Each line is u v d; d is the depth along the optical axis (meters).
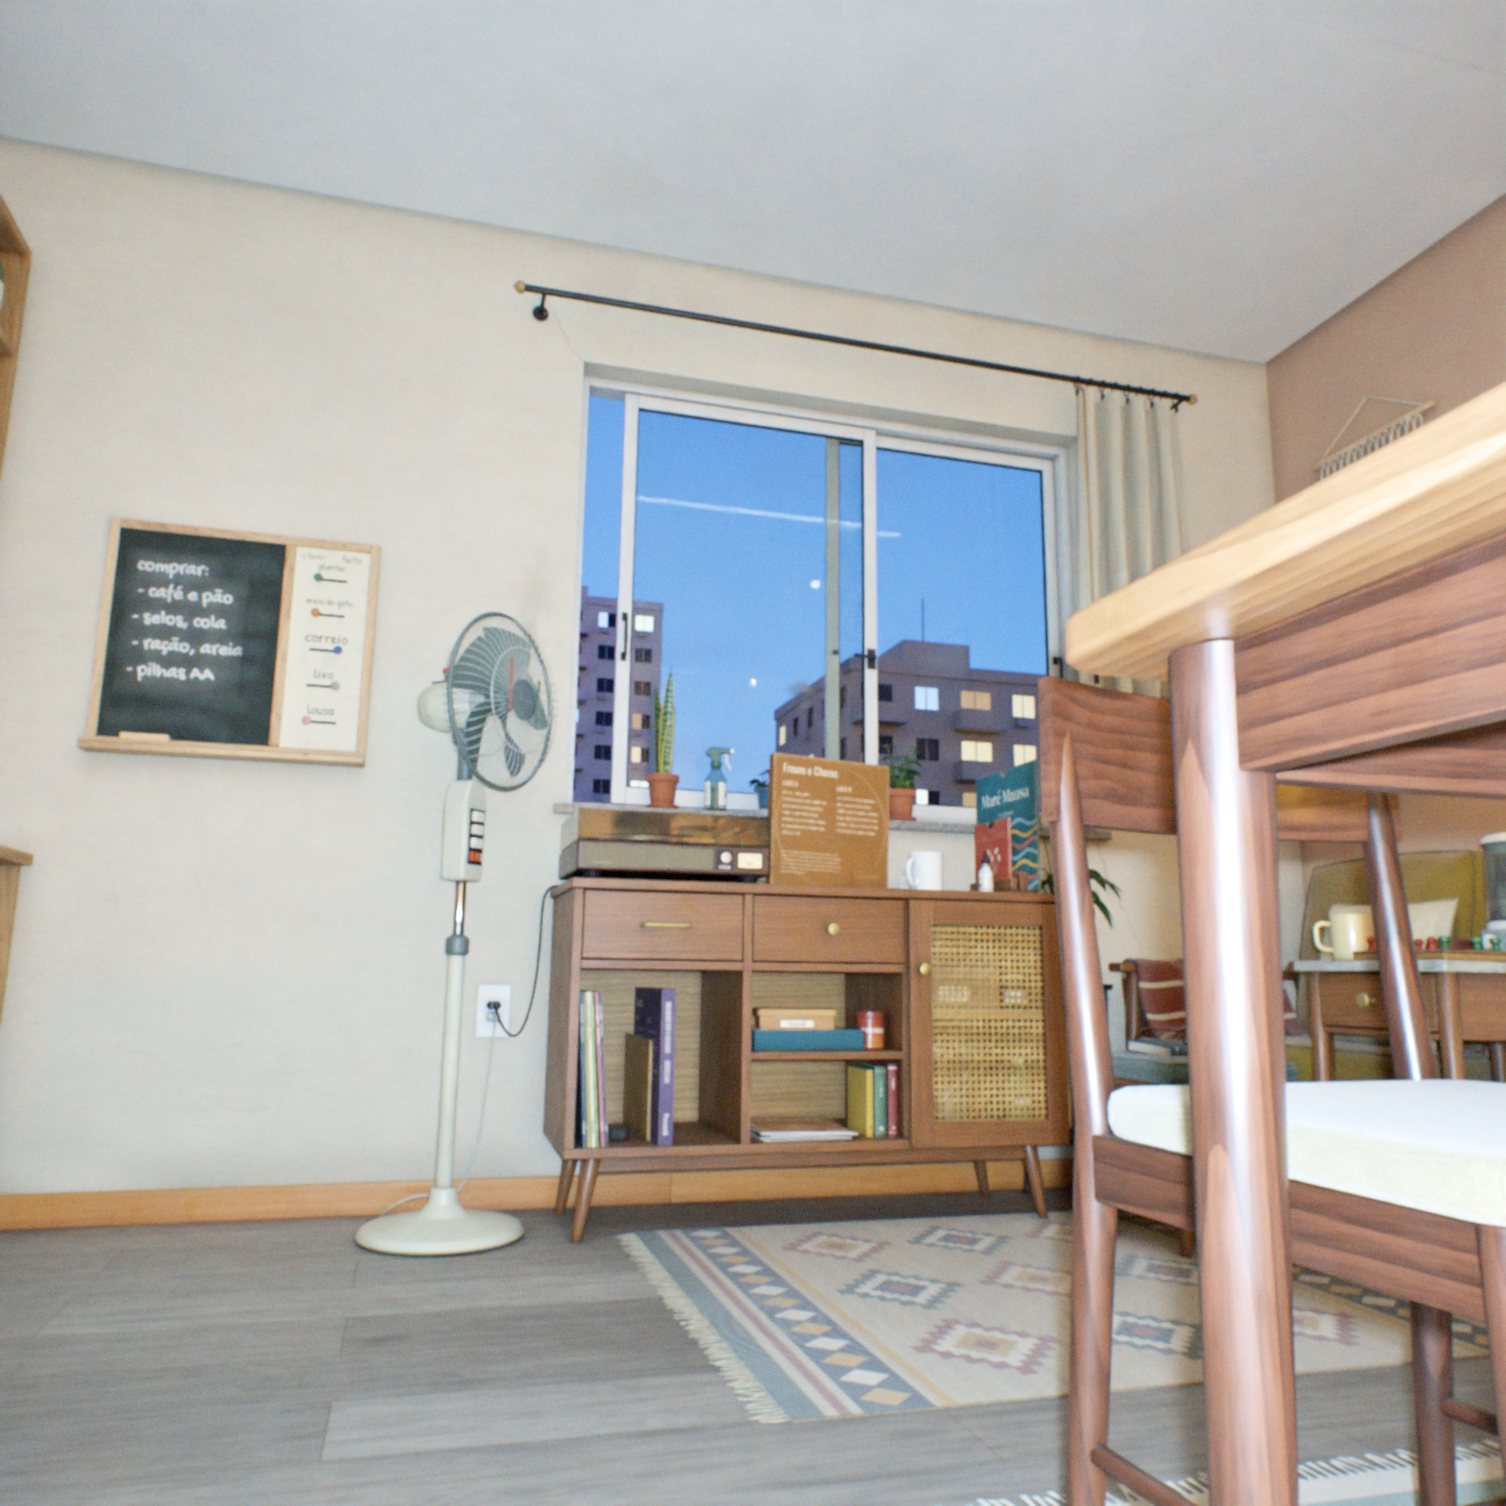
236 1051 2.602
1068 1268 2.204
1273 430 3.705
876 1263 2.222
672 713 2.995
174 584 2.726
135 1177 2.507
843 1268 2.181
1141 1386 1.574
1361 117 2.649
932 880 2.738
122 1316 1.840
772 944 2.551
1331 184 2.874
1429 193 2.902
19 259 2.724
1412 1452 1.377
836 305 3.358
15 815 2.562
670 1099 2.445
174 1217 2.504
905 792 3.132
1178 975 3.029
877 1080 2.617
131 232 2.845
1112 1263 0.896
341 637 2.810
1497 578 0.457
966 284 3.311
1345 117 2.650
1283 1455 0.547
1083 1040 0.923
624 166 2.843
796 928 2.572
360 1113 2.650
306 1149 2.607
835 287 3.367
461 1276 2.106
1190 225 3.038
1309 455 3.544
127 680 2.663
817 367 3.306
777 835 2.761
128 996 2.562
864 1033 2.660
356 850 2.744
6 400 2.664
